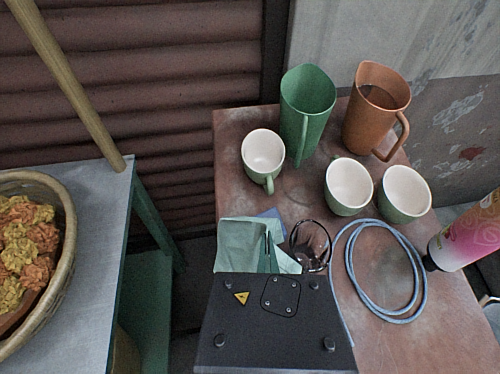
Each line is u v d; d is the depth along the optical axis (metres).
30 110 0.599
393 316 0.408
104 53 0.548
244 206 0.490
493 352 0.390
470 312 0.416
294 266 0.270
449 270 0.396
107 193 0.569
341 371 0.113
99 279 0.482
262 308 0.143
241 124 0.590
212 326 0.132
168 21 0.515
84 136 0.680
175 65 0.581
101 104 0.620
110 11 0.492
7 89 0.553
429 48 0.599
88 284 0.477
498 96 0.773
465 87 0.718
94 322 0.448
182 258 1.111
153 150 0.763
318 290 0.156
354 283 0.421
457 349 0.390
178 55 0.575
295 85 0.524
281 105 0.474
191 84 0.638
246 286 0.158
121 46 0.530
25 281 0.380
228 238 0.366
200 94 0.650
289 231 0.470
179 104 0.660
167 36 0.530
